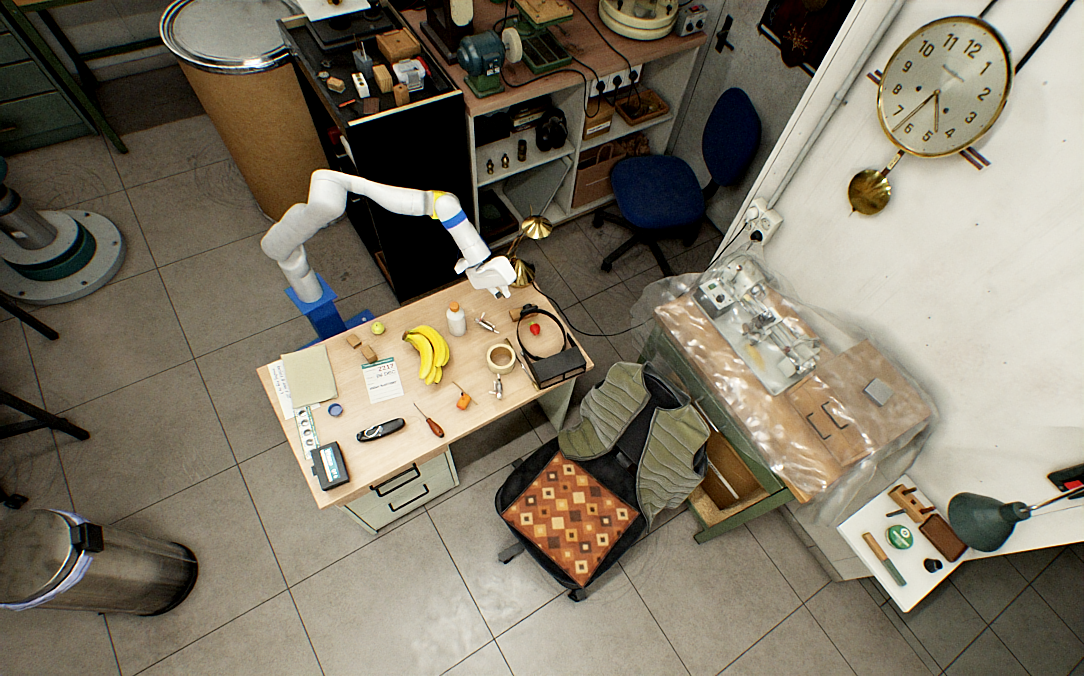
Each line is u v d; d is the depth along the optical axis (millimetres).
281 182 2545
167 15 2123
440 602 2119
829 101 1374
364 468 1561
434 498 2295
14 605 1429
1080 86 966
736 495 2040
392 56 1928
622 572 2246
